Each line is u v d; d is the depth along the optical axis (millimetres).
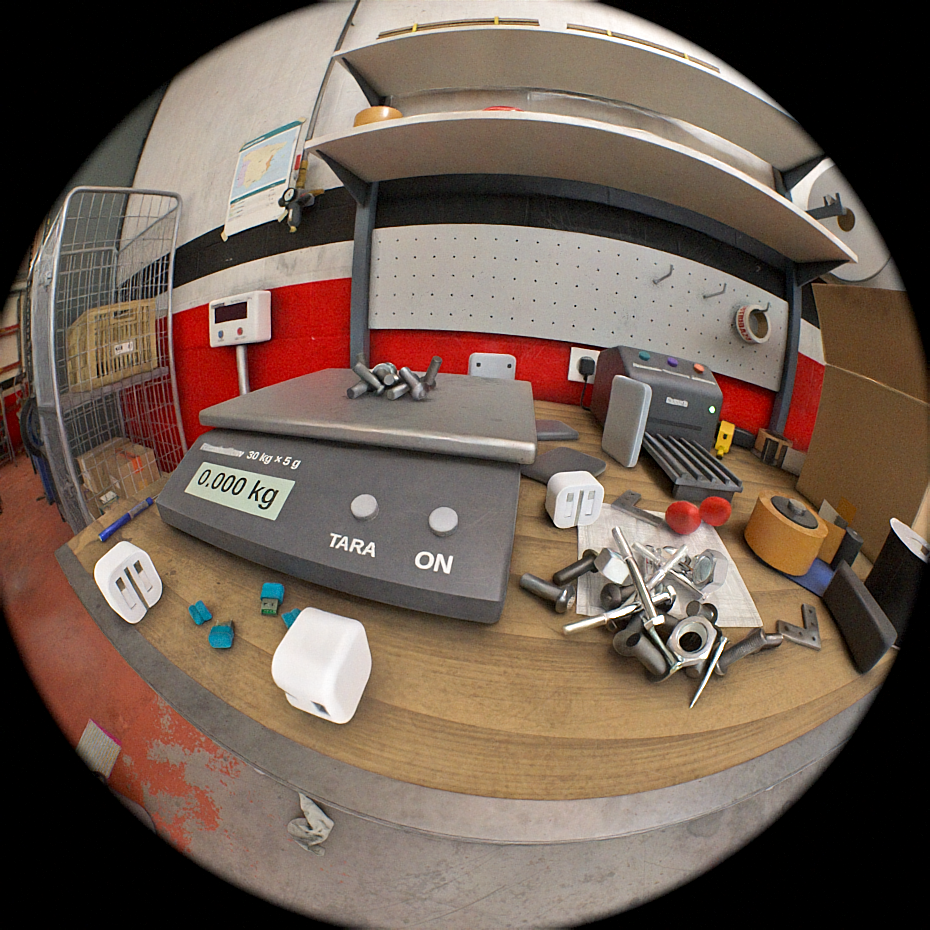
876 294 113
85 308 770
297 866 247
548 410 740
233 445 268
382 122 369
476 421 274
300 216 702
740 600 197
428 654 176
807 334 551
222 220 759
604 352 629
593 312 704
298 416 268
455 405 320
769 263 517
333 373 487
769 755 65
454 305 763
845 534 180
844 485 268
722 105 218
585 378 764
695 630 157
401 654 174
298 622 132
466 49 296
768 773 54
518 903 205
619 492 382
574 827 73
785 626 152
